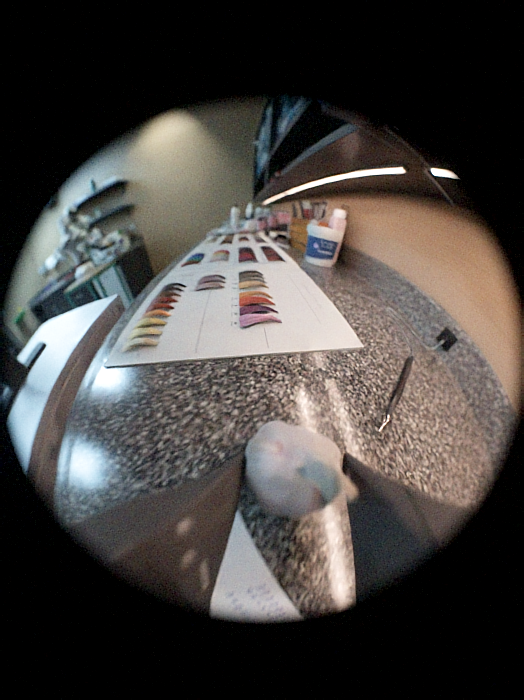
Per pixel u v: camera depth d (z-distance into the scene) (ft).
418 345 0.609
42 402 0.209
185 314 0.611
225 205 3.846
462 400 0.374
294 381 0.442
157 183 2.464
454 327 0.450
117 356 0.444
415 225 0.522
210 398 0.394
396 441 0.314
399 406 0.387
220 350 0.489
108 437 0.273
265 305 0.672
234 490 0.187
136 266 4.002
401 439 0.315
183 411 0.362
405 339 0.627
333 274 1.104
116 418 0.314
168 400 0.376
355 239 1.205
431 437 0.299
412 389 0.428
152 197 2.824
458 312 0.435
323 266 1.217
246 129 1.489
